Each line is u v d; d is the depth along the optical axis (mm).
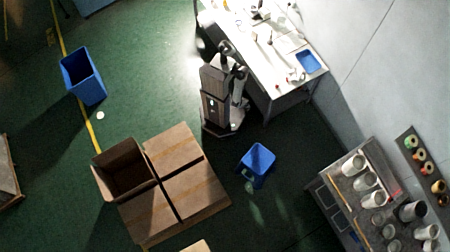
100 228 3362
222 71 2559
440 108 1876
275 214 3432
